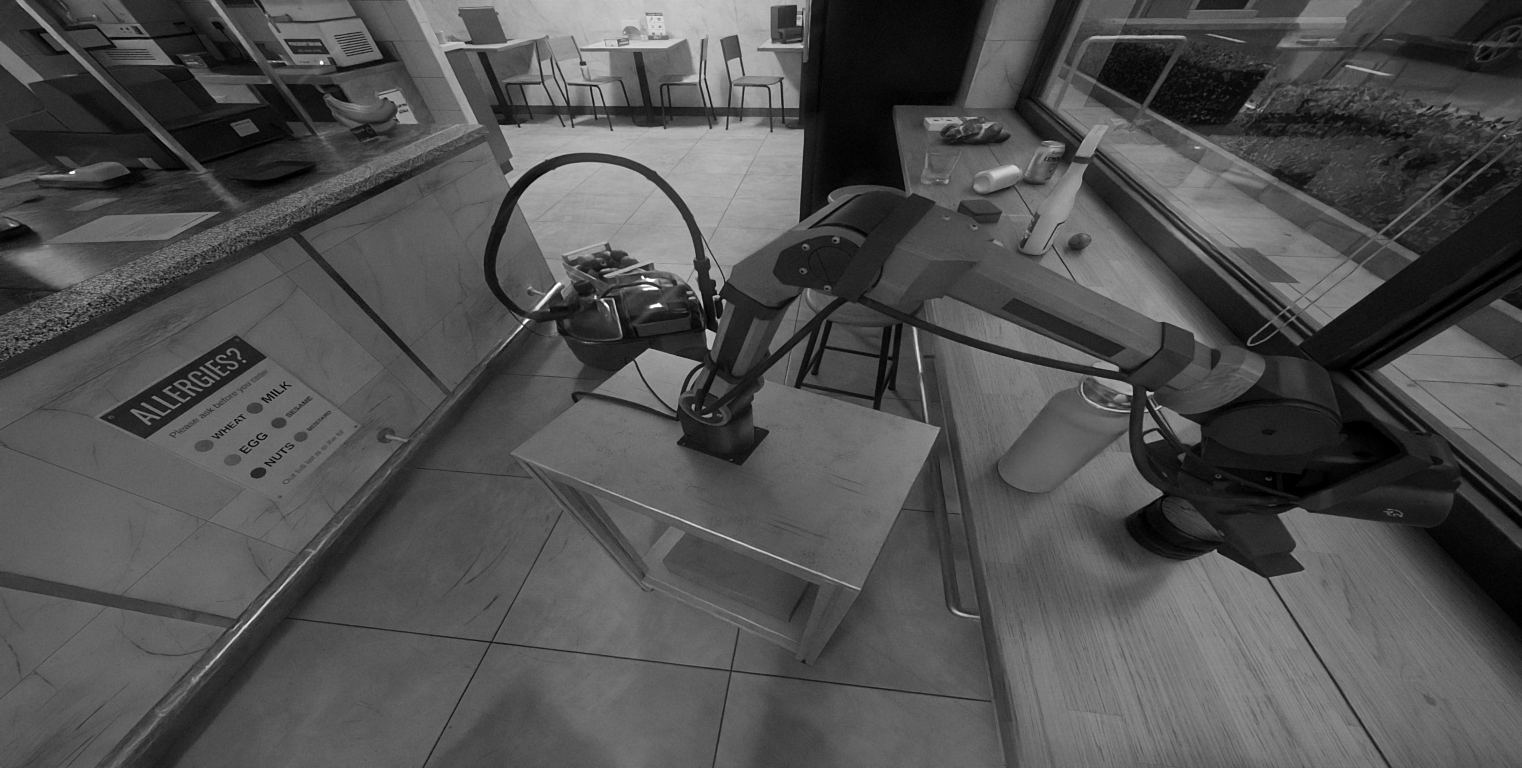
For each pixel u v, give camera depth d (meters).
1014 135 1.689
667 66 4.705
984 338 0.801
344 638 1.185
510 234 1.898
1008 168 1.256
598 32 4.530
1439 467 0.263
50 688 0.838
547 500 1.480
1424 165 2.485
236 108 1.465
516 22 4.533
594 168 3.837
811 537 0.546
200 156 1.360
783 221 3.016
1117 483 0.579
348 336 1.294
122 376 0.880
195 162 1.294
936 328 0.302
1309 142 3.111
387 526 1.419
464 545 1.369
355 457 1.356
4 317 0.777
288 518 1.197
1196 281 0.897
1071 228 1.115
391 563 1.331
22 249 0.966
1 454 0.758
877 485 0.598
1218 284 0.846
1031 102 1.846
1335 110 2.973
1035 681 0.423
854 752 1.001
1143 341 0.280
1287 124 3.281
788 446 0.647
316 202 1.148
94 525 0.867
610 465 0.627
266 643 1.178
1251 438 0.289
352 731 1.041
